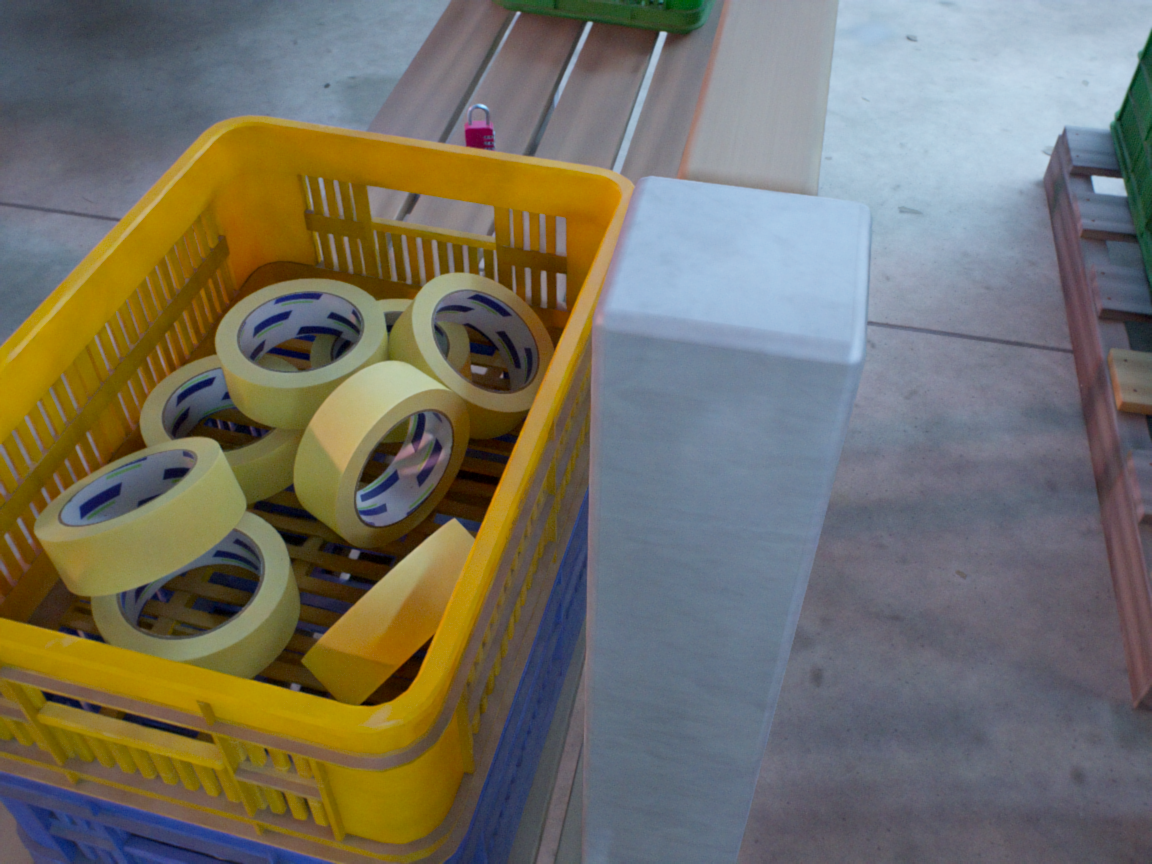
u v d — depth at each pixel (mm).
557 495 664
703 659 164
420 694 455
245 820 556
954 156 2246
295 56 2508
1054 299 1933
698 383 126
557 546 683
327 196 790
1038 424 1721
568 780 1307
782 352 120
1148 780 1313
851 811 1283
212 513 609
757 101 154
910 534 1568
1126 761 1330
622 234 133
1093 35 2613
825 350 119
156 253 706
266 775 510
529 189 740
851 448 1682
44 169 2184
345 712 449
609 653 168
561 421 608
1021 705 1381
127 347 698
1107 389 1641
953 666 1419
